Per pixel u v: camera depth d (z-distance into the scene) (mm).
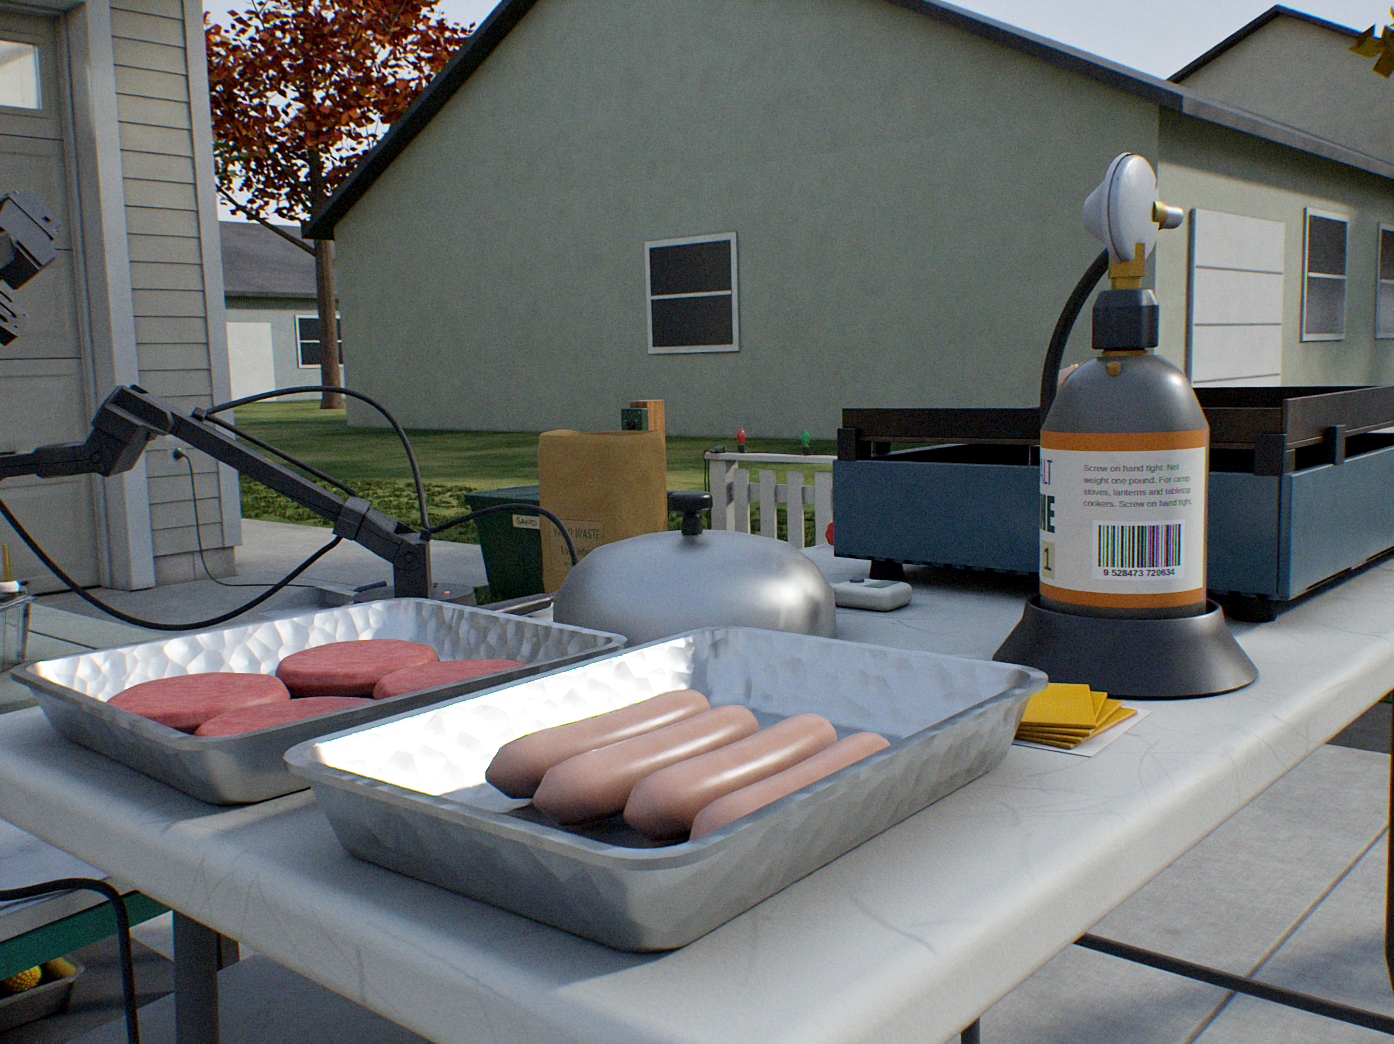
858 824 532
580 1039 418
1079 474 792
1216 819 654
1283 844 2484
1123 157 795
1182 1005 1891
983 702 599
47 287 5554
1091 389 793
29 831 697
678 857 425
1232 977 1435
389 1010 488
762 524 4367
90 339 5635
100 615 5139
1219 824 660
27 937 799
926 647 910
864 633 960
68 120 5535
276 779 623
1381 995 1900
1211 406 1394
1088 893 543
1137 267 802
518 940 469
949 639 934
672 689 737
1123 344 799
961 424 1091
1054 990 1944
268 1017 1275
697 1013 414
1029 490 1049
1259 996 1415
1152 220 816
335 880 529
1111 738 689
